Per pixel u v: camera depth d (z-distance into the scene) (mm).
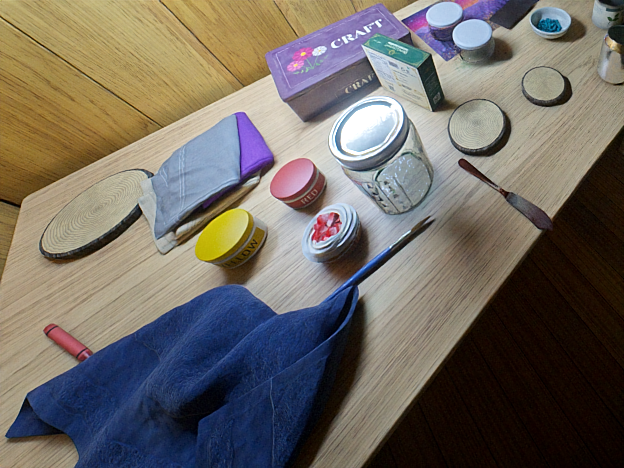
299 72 554
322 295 374
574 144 515
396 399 310
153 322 346
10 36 418
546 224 423
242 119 550
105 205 446
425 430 727
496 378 786
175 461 275
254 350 312
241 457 274
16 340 351
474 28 654
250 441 279
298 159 459
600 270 950
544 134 531
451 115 549
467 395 766
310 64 568
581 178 472
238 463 272
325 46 605
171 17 527
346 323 329
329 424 299
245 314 340
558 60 665
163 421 285
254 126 549
